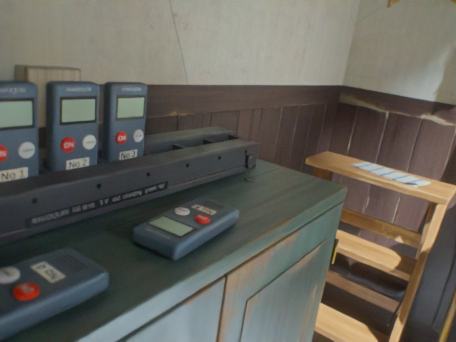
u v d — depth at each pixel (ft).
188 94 2.910
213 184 2.078
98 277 1.078
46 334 0.938
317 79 4.614
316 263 2.258
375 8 4.879
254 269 1.624
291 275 1.980
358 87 5.160
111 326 1.020
